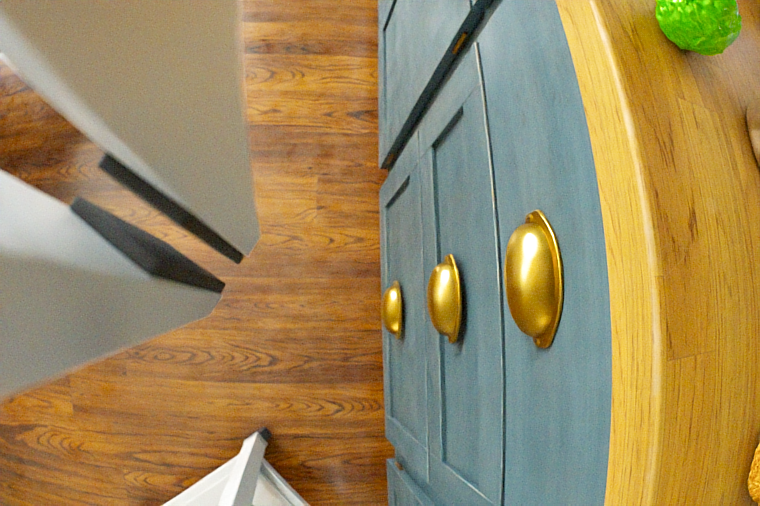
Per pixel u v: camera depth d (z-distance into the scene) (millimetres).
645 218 192
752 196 219
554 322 309
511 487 359
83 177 949
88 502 806
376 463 1012
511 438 369
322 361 1027
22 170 899
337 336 1045
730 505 182
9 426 776
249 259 1027
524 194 363
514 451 361
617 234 213
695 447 179
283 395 993
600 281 263
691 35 196
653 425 176
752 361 198
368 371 1047
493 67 412
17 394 805
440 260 601
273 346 1007
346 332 1051
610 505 194
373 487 999
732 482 184
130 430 884
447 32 544
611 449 204
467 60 479
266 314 1015
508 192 392
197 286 56
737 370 193
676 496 172
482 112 444
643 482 174
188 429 923
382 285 960
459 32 511
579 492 260
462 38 518
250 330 1001
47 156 926
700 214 201
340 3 1198
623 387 202
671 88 214
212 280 61
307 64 1140
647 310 189
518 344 369
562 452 289
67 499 788
